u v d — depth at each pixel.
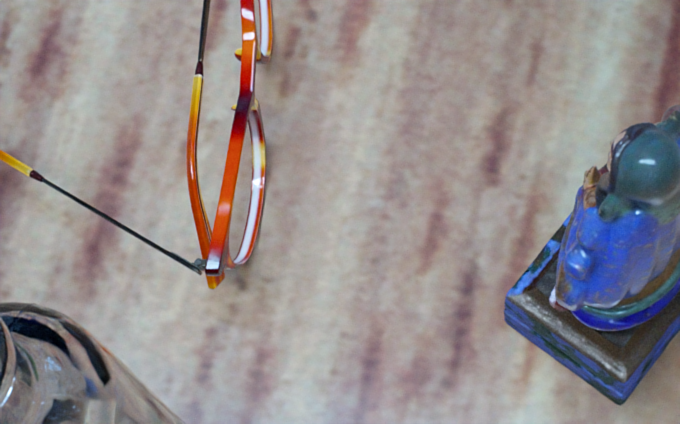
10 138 0.582
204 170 0.570
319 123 0.570
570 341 0.508
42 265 0.565
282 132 0.571
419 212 0.556
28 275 0.564
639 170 0.406
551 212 0.551
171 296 0.556
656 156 0.405
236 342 0.549
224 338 0.550
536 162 0.557
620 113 0.559
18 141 0.581
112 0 0.595
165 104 0.579
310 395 0.540
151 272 0.560
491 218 0.553
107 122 0.579
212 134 0.573
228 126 0.574
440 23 0.577
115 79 0.584
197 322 0.552
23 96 0.587
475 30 0.575
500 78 0.568
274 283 0.554
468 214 0.554
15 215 0.572
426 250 0.552
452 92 0.568
